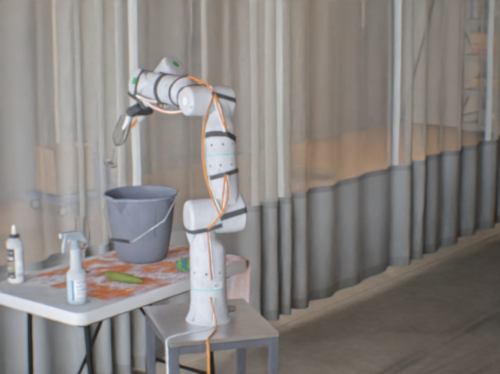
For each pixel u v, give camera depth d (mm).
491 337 5759
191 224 3698
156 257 4414
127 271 4300
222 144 3734
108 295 3975
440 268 7145
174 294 4136
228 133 3732
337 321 6068
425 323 6013
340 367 5348
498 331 5855
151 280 4172
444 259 7371
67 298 3941
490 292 6586
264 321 3802
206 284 3745
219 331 3697
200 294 3757
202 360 5460
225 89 3784
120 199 4555
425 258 7402
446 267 7167
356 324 6011
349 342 5715
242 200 3764
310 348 5628
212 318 3767
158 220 4361
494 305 6323
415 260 7353
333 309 6288
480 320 6050
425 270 7100
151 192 4588
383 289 6680
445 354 5510
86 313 3780
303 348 5629
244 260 4462
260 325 3758
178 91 3775
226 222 3729
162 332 3691
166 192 4553
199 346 3613
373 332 5872
